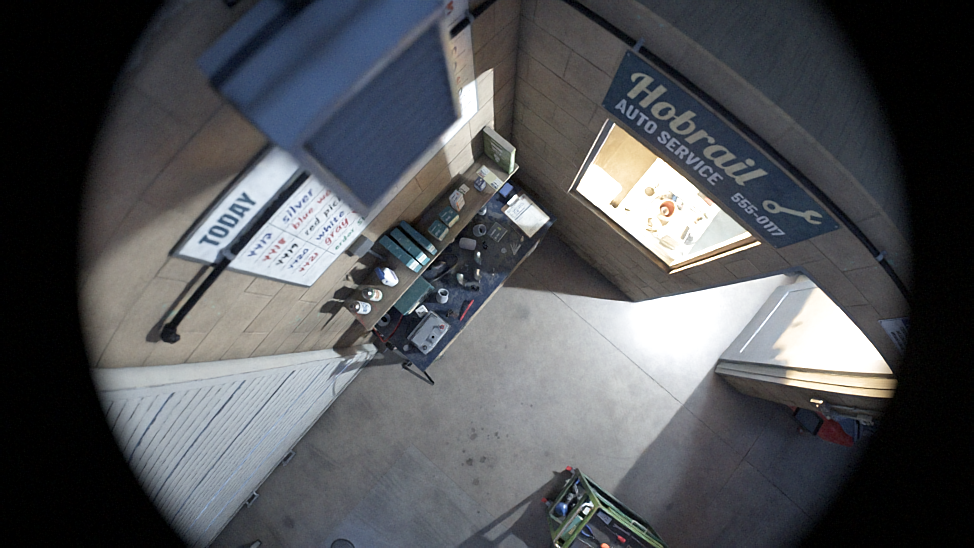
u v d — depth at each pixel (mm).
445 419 3302
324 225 1420
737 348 3235
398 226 2052
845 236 1154
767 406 3291
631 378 3360
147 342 1005
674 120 1371
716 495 3149
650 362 3385
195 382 1227
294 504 3150
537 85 1842
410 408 3321
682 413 3295
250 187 975
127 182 665
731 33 1038
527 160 2661
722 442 3238
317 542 3085
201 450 1714
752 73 1010
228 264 1052
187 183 807
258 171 961
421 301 2584
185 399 1320
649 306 3481
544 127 2126
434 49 626
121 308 840
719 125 1230
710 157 1383
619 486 3180
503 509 3152
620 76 1391
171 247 882
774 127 1073
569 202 2723
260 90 511
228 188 917
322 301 1911
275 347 1807
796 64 1020
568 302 3493
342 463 3227
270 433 2469
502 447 3255
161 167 721
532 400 3330
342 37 526
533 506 3155
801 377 2297
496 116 2094
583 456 3235
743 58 1020
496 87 1831
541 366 3385
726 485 3160
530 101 2009
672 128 1413
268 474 3164
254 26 534
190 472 1756
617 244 2707
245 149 891
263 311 1489
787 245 1429
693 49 1075
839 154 963
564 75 1637
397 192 1731
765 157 1184
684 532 3086
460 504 3162
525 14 1478
